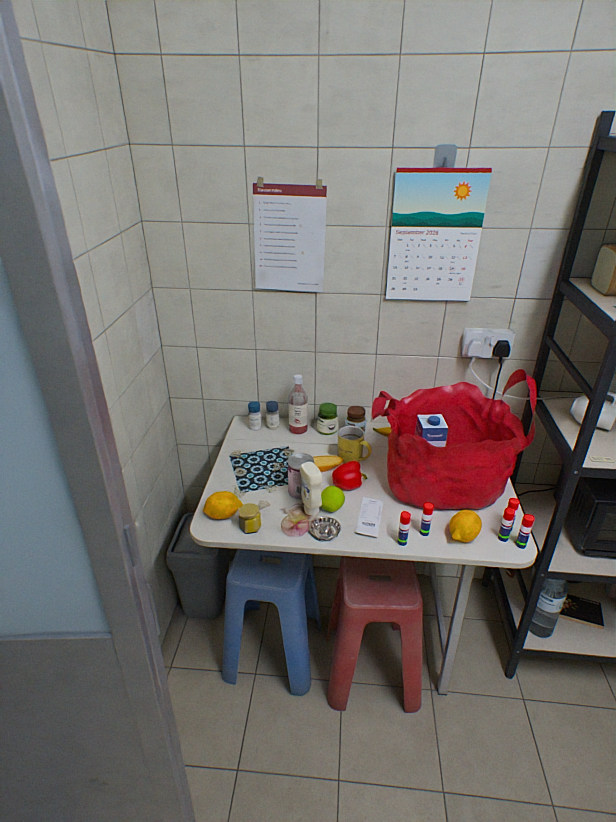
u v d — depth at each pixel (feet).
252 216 5.068
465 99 4.444
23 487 2.133
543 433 6.002
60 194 3.769
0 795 3.352
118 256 4.710
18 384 1.895
